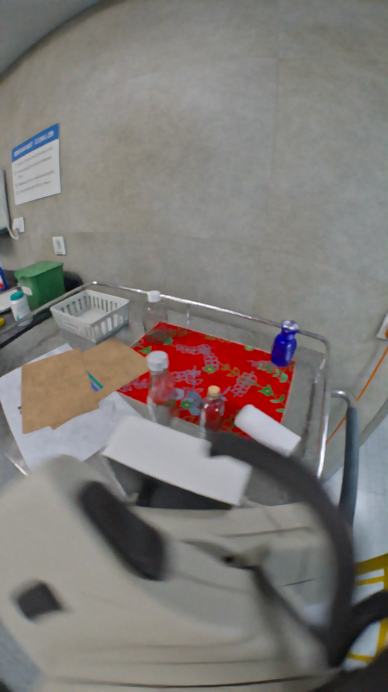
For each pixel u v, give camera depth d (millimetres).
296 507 147
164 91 426
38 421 410
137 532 54
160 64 357
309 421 450
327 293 624
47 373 518
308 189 486
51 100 502
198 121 470
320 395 508
